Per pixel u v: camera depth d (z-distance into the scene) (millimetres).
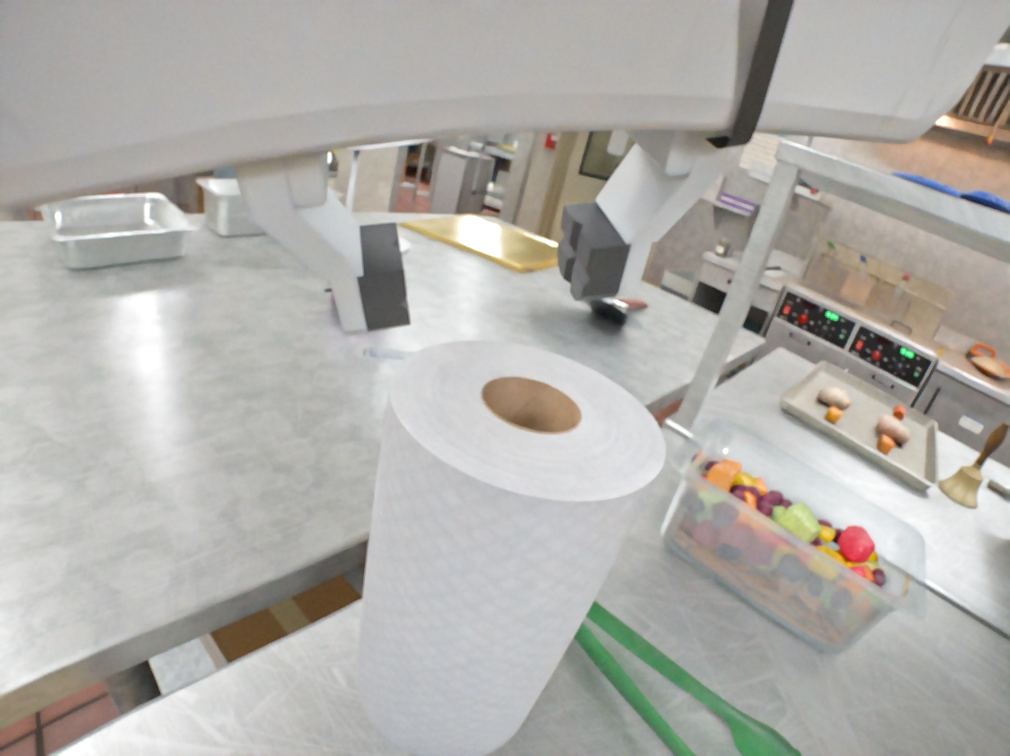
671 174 92
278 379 596
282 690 279
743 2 62
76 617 270
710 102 74
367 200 3113
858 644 411
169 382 529
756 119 77
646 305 1253
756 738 297
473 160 5091
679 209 100
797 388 980
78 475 372
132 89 51
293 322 741
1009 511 744
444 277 1103
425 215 1655
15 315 550
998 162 2162
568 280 123
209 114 56
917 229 2512
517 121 70
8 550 292
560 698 323
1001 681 395
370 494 466
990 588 528
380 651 240
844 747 313
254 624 788
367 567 246
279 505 422
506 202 4194
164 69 50
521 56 62
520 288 1162
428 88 62
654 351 1006
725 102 74
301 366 636
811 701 348
